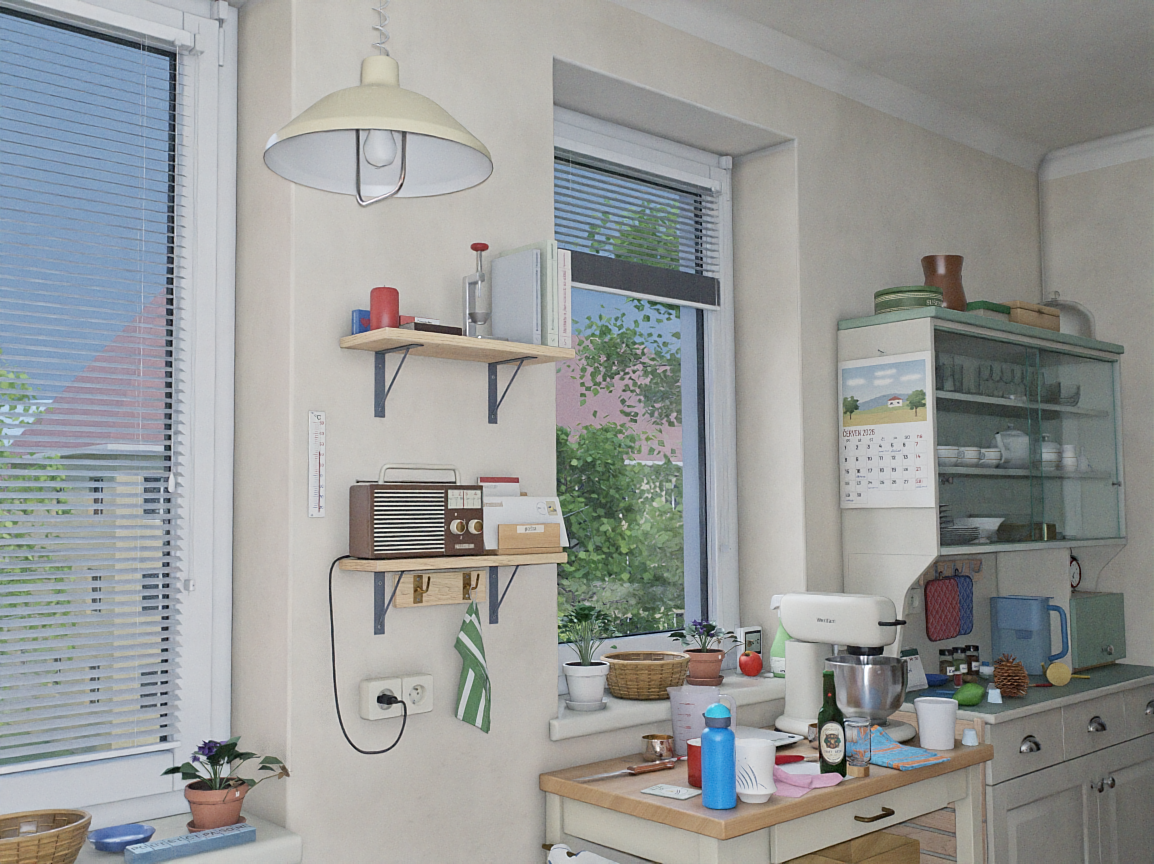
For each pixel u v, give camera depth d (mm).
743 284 3328
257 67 2271
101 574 2055
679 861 2180
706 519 3235
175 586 2173
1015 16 3000
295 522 2109
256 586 2192
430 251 2346
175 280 2226
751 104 3079
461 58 2428
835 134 3334
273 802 2108
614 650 2921
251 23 2298
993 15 2992
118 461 2099
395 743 2098
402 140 1858
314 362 2154
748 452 3291
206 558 2211
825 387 3233
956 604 3527
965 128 3809
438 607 2311
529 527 2323
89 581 2056
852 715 2768
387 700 2152
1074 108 3697
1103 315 3989
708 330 3258
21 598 1973
